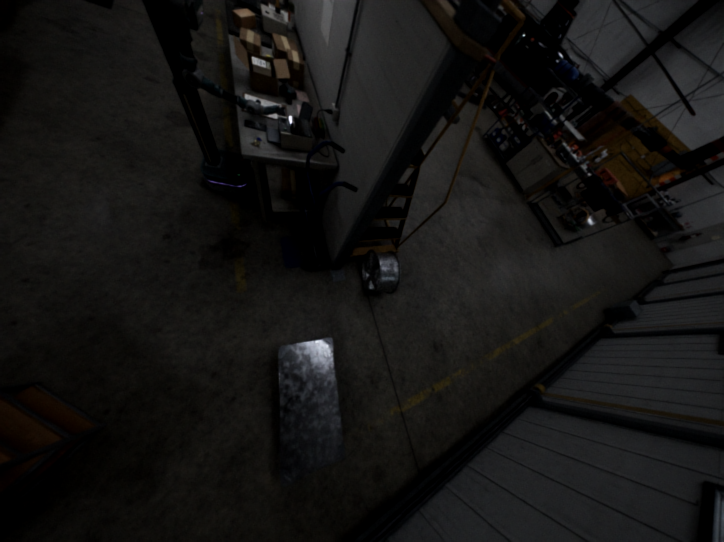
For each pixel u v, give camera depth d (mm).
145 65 2301
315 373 1431
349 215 1534
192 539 1148
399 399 1919
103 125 1860
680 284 5669
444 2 666
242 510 1264
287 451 1207
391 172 999
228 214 1986
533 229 4672
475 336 2624
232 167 1949
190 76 1173
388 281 1940
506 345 2783
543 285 3829
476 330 2674
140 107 2073
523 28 6234
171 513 1156
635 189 9745
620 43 9622
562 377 2752
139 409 1264
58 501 1035
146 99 2136
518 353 2813
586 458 1538
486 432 1885
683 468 1283
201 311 1589
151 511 1132
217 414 1392
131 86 2128
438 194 3659
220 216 1947
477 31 567
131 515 1102
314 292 2012
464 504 1473
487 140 5907
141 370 1334
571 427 1873
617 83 9846
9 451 804
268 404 1522
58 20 2103
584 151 11099
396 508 1518
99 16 2323
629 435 1619
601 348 3266
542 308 3502
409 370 2076
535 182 4933
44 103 1742
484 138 5874
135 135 1939
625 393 2097
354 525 1440
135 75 2199
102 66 2090
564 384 2586
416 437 1842
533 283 3716
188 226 1800
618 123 6240
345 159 1463
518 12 1089
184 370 1415
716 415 1565
